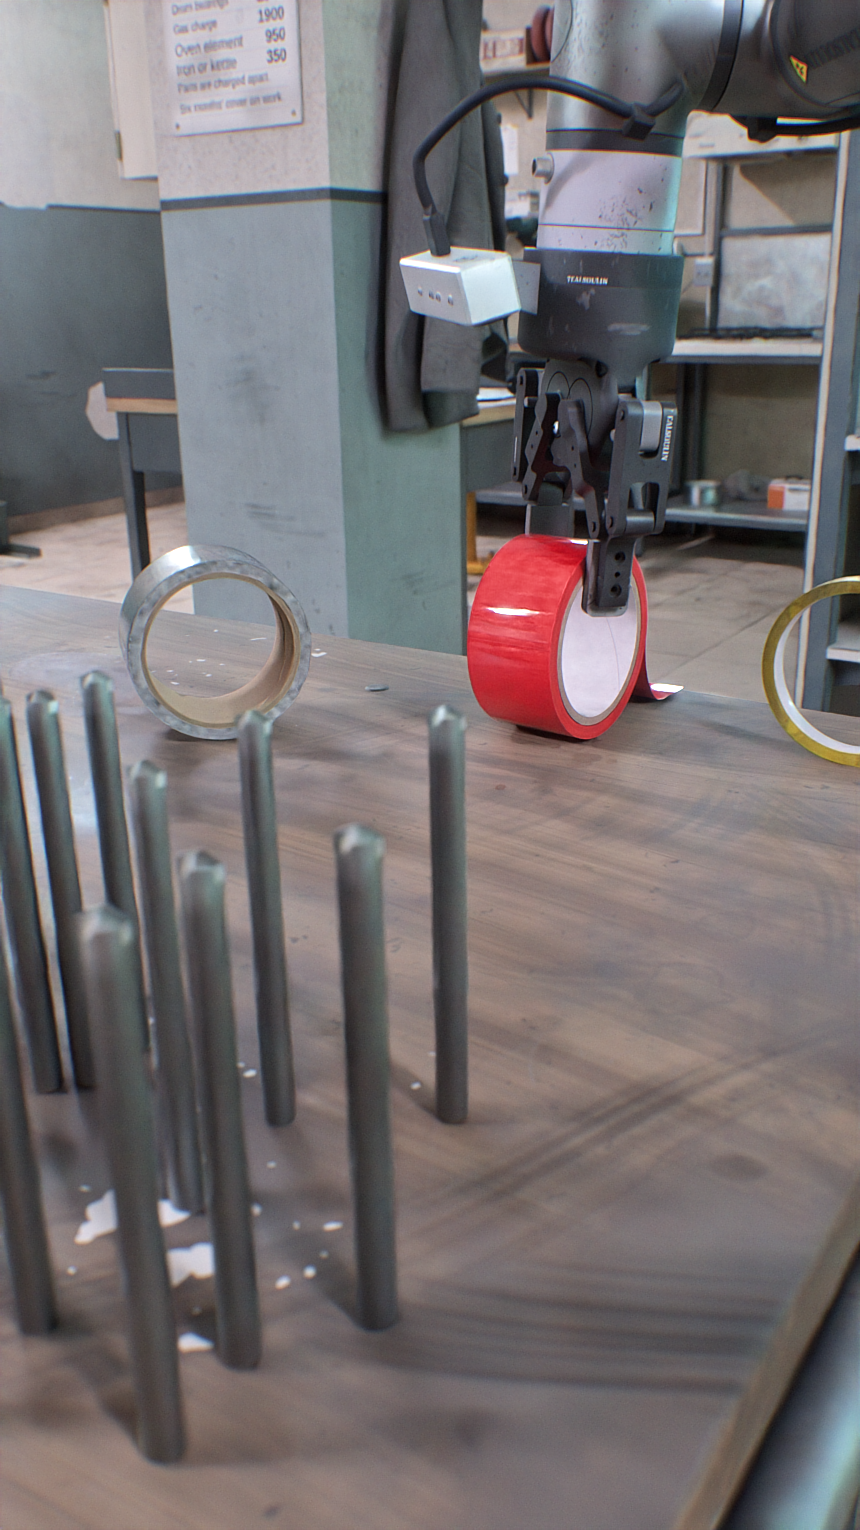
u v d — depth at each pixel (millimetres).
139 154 2192
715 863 517
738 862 517
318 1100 369
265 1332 286
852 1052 387
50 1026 368
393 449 2211
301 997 423
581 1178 334
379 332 2121
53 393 6458
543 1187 331
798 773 611
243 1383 273
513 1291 297
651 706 714
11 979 438
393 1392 270
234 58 1977
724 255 5582
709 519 5321
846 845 531
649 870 511
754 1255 306
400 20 2027
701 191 5563
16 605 984
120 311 6723
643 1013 410
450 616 2458
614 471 579
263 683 700
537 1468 252
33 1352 282
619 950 450
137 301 6807
